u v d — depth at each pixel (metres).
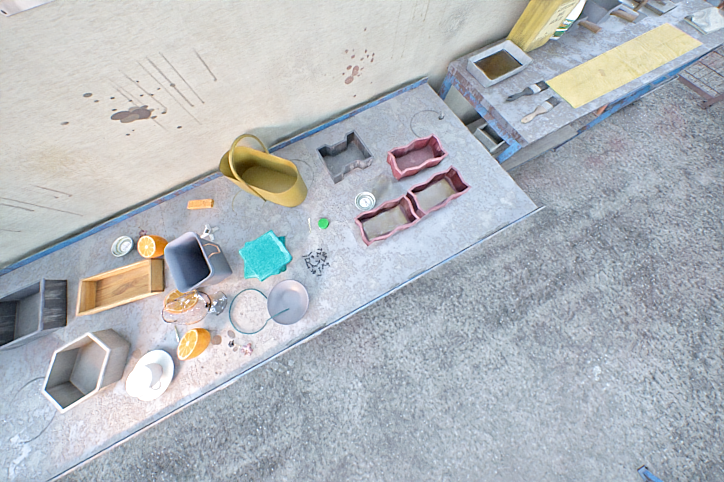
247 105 0.680
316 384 1.279
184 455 1.208
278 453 1.187
